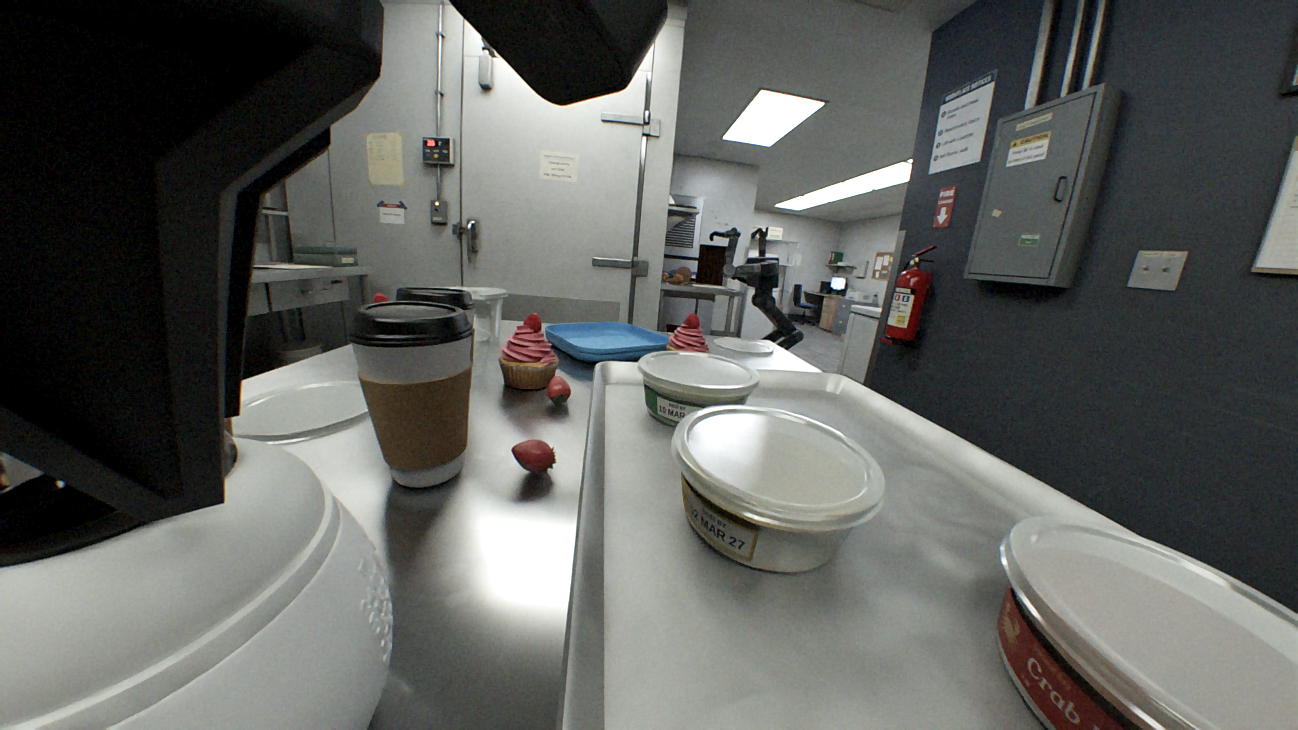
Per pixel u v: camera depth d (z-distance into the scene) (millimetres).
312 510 72
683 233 3966
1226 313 656
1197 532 676
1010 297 1238
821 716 102
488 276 1951
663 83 1771
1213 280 680
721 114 3040
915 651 123
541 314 2030
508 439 268
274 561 59
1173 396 753
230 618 51
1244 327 623
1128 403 854
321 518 75
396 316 177
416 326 168
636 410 337
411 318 169
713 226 4641
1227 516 626
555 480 225
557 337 516
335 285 1589
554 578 153
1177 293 752
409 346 166
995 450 1260
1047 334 1097
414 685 103
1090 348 962
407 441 183
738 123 3169
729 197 4548
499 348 512
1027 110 1082
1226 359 654
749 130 3304
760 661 120
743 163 4436
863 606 144
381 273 1940
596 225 1917
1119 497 852
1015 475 227
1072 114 937
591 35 77
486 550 163
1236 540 604
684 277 2955
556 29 79
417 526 171
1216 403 668
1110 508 870
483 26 87
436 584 141
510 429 283
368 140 1737
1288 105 528
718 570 162
